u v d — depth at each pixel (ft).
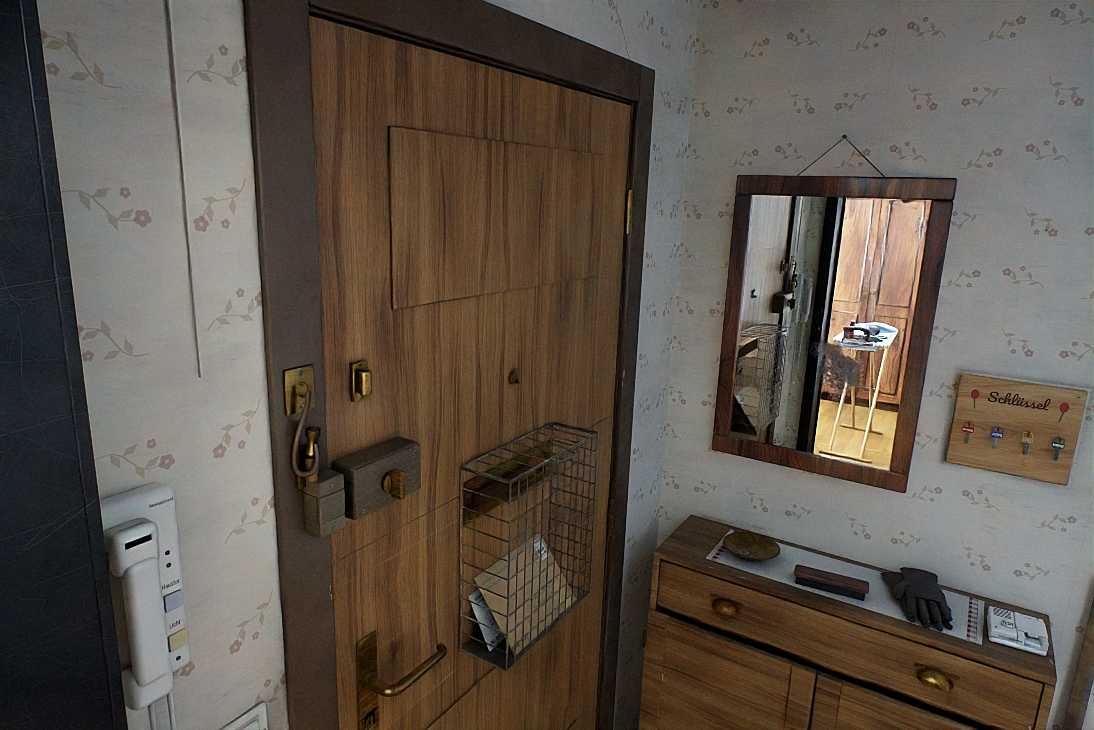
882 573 5.719
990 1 4.826
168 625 2.527
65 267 1.800
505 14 3.689
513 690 4.951
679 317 6.482
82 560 1.947
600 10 4.574
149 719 2.616
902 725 5.097
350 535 3.371
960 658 4.864
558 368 4.832
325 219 2.961
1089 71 4.611
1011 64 4.825
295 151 2.729
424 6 3.190
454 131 3.562
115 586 2.341
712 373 6.405
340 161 2.981
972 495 5.432
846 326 5.674
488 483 4.591
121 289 2.298
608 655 6.283
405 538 3.722
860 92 5.353
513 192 4.046
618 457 5.806
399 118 3.230
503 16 3.677
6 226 1.679
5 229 1.679
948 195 5.104
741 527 6.522
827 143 5.541
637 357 5.931
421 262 3.479
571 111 4.472
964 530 5.507
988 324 5.172
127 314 2.326
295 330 2.858
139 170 2.289
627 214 5.322
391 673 3.794
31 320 1.754
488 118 3.777
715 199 6.104
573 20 4.322
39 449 1.813
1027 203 4.916
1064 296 4.897
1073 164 4.741
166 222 2.389
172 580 2.513
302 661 3.166
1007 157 4.931
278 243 2.727
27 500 1.808
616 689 6.703
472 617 4.389
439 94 3.429
